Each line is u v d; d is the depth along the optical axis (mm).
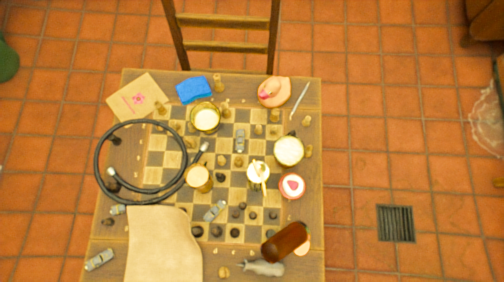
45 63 1960
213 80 1098
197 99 1078
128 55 1976
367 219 1683
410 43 1990
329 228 1670
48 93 1903
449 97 1883
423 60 1955
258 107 1068
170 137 1039
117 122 1055
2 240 1668
